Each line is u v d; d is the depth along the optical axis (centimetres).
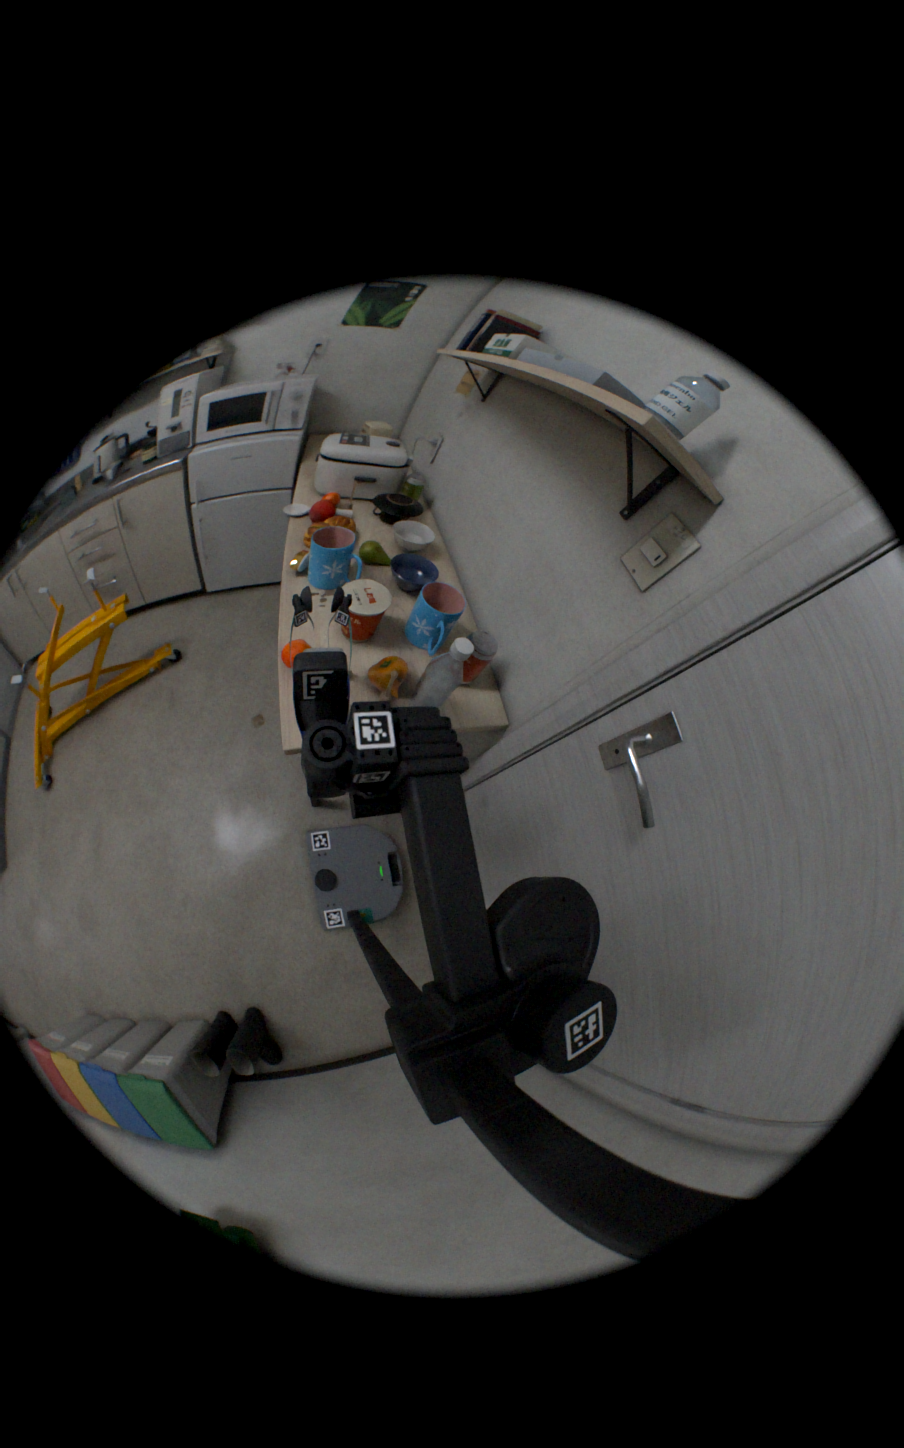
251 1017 77.5
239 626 116.3
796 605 15.8
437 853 24.3
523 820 71.1
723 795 30.4
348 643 58.5
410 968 114.0
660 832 40.1
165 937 77.3
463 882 24.6
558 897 28.2
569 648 49.8
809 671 16.9
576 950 27.7
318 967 100.6
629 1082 42.6
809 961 16.6
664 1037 37.1
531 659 59.1
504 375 30.9
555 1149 7.6
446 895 23.8
